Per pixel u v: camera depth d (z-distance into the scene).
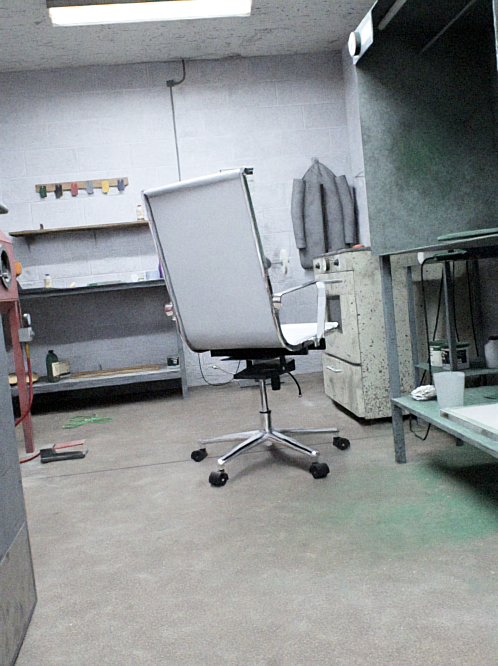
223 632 1.448
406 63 2.531
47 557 1.974
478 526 1.890
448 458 2.585
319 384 4.676
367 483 2.378
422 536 1.860
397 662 1.272
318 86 5.153
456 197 2.588
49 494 2.626
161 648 1.406
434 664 1.253
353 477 2.464
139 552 1.946
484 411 2.086
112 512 2.333
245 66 5.079
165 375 4.549
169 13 3.911
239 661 1.329
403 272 3.216
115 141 5.005
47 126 4.945
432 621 1.407
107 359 5.105
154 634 1.467
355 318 3.209
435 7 2.295
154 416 4.075
